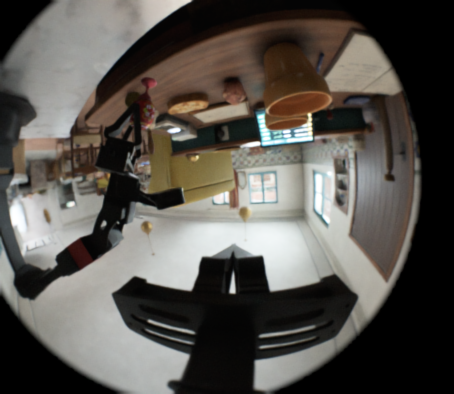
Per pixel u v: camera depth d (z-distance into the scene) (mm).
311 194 3027
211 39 182
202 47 201
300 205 3834
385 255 434
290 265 2007
